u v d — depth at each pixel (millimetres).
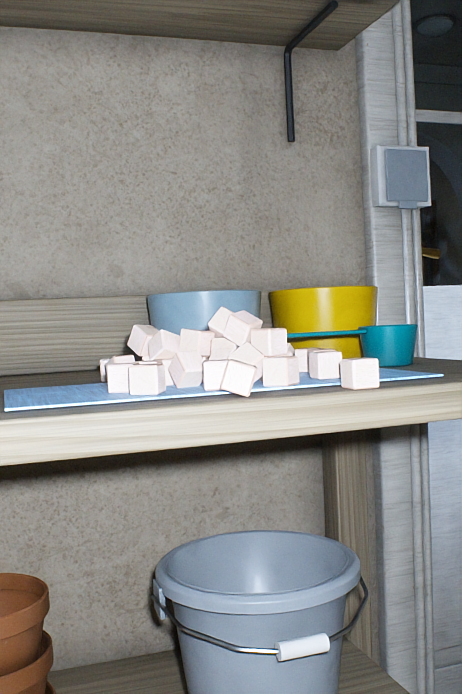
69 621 886
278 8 835
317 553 751
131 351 883
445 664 1374
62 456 439
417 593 1022
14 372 841
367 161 980
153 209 908
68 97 872
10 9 800
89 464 890
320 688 643
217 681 633
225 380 492
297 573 766
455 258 7722
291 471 974
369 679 820
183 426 462
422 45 5794
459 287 1354
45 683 612
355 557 686
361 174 997
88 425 443
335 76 981
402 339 701
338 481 942
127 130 895
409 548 1009
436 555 1355
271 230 957
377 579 1018
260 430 478
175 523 925
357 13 858
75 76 874
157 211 909
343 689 801
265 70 950
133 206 900
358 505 951
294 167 965
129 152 897
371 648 963
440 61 6188
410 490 1008
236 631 616
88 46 878
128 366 530
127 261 899
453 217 7711
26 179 859
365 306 822
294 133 956
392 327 698
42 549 874
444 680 1365
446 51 5949
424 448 1022
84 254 882
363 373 506
